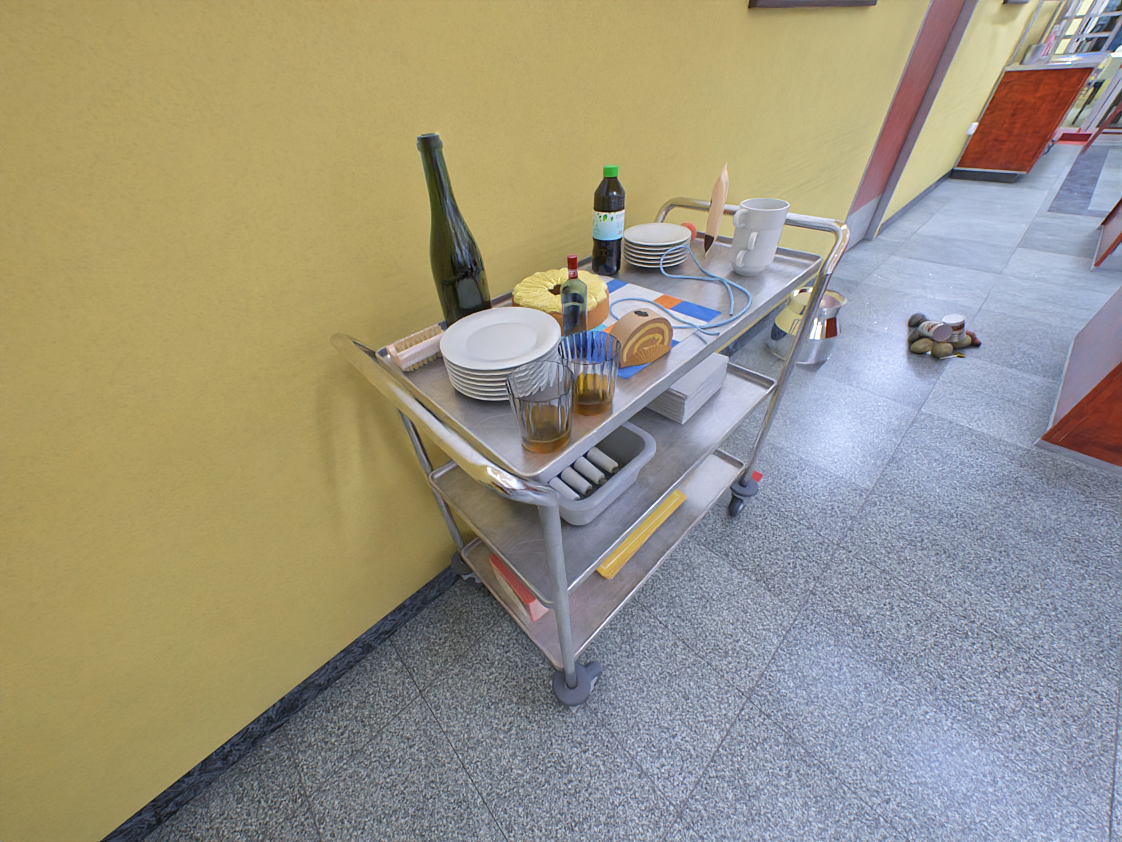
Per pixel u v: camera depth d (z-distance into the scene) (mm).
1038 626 1077
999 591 1151
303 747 1001
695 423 971
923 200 3779
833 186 2042
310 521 831
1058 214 3262
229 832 896
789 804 862
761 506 1421
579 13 738
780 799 869
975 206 3550
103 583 627
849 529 1330
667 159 1085
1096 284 2389
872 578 1205
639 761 933
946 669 1021
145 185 474
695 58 988
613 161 956
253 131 516
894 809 845
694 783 898
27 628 587
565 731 985
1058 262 2636
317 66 529
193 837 894
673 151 1087
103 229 467
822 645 1083
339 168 595
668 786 898
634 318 587
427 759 965
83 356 502
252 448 688
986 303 2323
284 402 691
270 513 763
